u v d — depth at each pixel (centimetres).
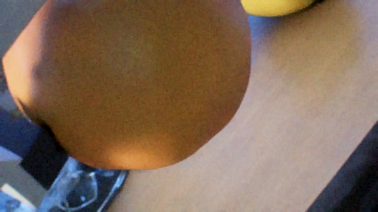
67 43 13.2
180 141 14.4
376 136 24.8
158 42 13.2
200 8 13.7
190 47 13.6
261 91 30.3
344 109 26.6
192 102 13.9
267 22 33.6
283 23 32.8
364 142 24.9
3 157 13.1
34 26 13.7
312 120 27.2
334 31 30.2
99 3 13.2
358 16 30.0
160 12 13.3
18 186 13.7
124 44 13.1
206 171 28.8
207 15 13.8
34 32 13.7
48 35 13.4
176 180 29.4
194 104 13.9
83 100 13.4
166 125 13.8
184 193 28.6
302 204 24.6
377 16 29.2
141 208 29.5
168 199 28.9
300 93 28.7
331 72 28.5
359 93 26.8
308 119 27.4
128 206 30.0
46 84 13.6
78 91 13.3
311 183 25.1
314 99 28.0
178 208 28.2
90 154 14.6
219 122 15.0
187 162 29.8
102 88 13.2
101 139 14.0
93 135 14.0
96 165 15.2
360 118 25.8
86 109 13.5
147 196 29.8
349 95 27.0
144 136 13.8
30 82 13.9
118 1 13.2
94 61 13.1
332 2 31.7
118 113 13.5
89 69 13.2
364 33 29.0
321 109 27.4
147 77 13.2
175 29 13.4
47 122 14.2
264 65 31.4
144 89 13.2
